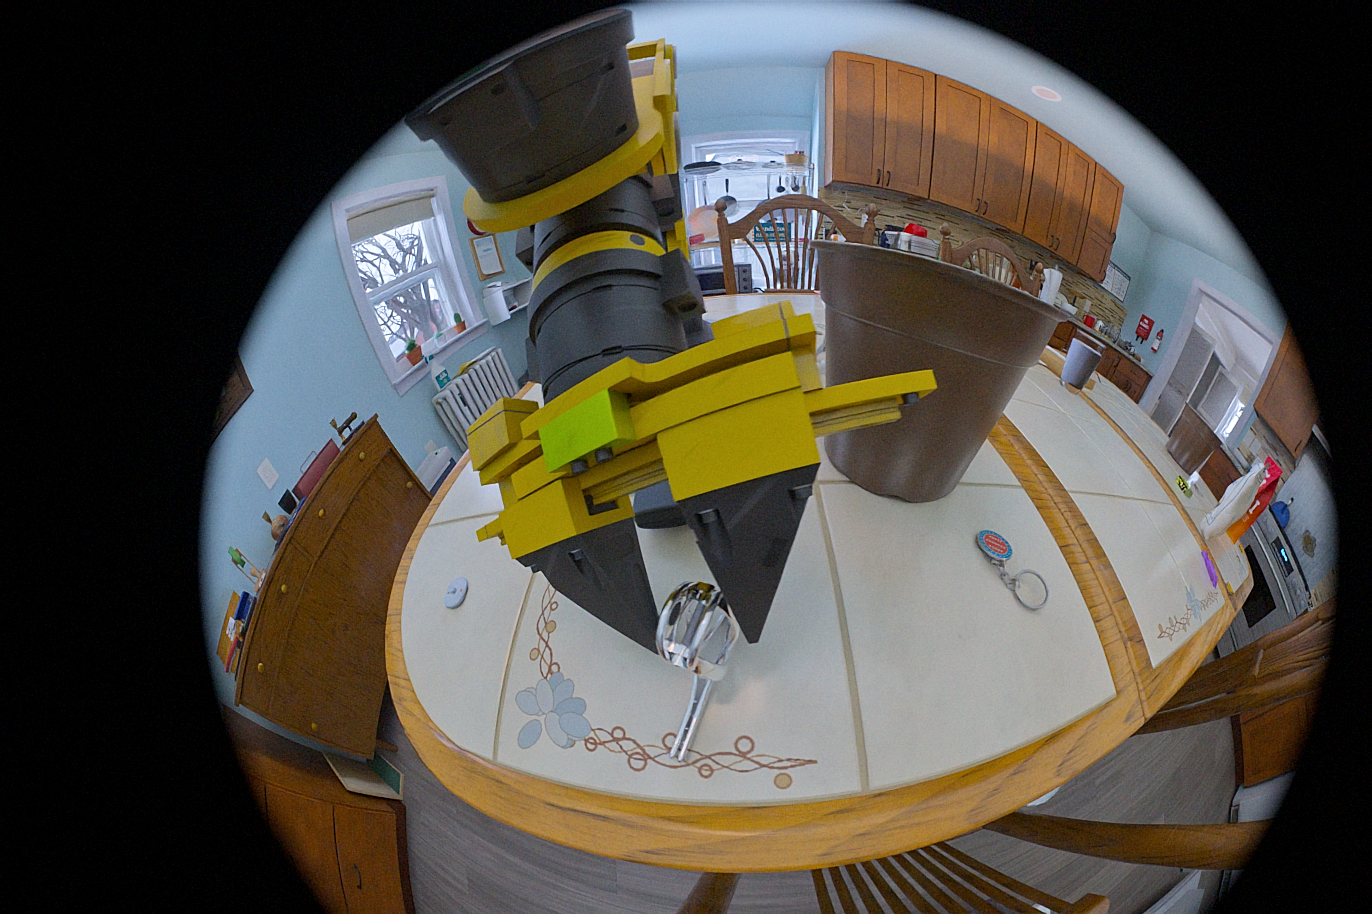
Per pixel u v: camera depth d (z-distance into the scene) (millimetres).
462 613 165
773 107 659
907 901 461
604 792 115
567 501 92
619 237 64
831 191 1151
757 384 74
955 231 1240
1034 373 448
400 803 409
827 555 193
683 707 141
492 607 169
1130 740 568
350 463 448
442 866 335
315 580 309
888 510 212
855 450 201
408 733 105
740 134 887
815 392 83
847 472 223
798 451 79
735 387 75
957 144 535
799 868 96
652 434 82
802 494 85
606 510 115
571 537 97
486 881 376
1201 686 200
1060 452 274
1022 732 122
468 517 224
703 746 130
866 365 148
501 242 1044
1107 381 633
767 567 101
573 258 59
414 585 177
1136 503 232
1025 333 93
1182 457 323
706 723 137
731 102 595
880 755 125
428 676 134
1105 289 1085
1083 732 112
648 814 109
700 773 123
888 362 137
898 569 184
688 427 81
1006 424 296
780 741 132
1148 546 192
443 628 156
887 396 81
